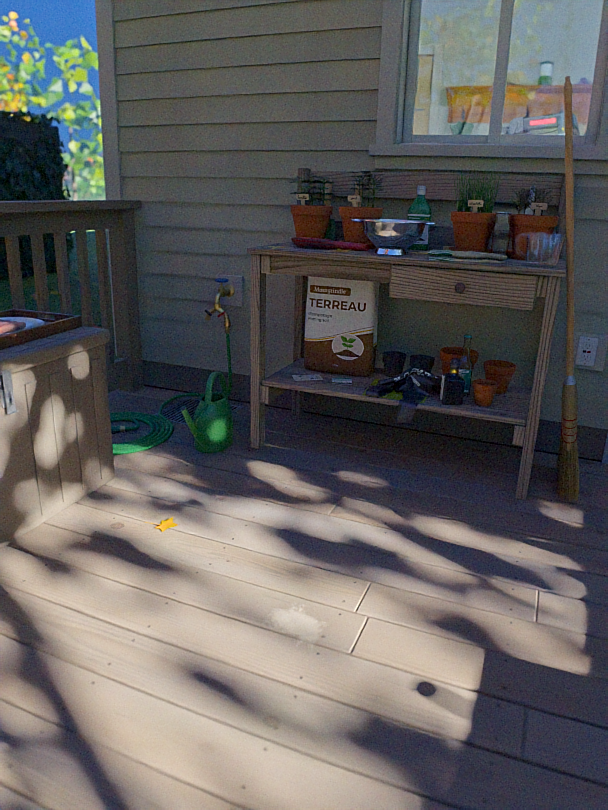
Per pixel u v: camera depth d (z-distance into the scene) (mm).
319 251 2163
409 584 1638
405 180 2390
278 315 2827
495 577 1674
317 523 1932
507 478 2276
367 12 2296
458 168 2324
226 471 2284
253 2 2444
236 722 1187
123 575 1639
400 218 2485
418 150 2334
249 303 2859
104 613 1486
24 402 1737
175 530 1879
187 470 2270
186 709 1225
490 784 1065
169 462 2332
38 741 1123
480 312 2470
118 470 2253
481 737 1164
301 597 1579
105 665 1320
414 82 2403
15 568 1648
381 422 2784
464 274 1964
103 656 1346
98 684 1267
